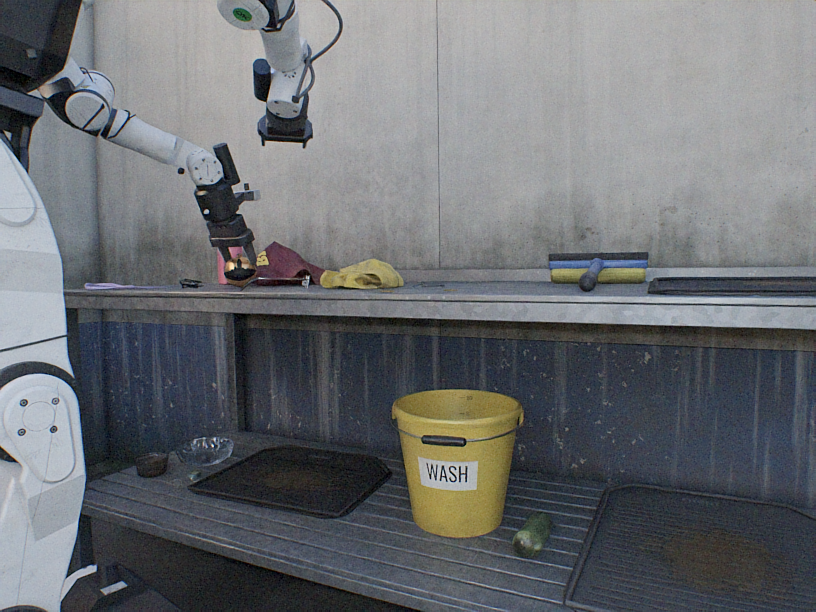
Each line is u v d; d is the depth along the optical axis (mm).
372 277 1204
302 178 1806
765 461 1298
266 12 818
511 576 999
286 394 1890
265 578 1459
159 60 2047
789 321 702
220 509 1309
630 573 984
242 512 1281
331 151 1753
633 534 1129
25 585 767
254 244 1907
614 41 1382
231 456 1670
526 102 1486
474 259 1577
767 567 983
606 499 1298
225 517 1254
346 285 1132
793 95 1227
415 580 992
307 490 1389
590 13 1401
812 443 1255
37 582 779
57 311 794
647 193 1374
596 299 800
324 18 1734
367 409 1757
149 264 2133
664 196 1358
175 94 2022
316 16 1746
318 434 1844
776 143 1249
